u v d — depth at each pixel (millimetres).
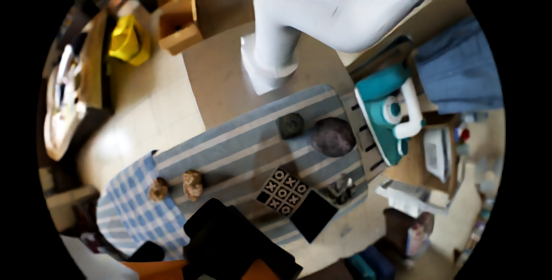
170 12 930
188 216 310
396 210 1161
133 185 297
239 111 371
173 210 307
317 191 338
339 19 115
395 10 69
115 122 1100
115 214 281
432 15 197
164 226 301
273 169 331
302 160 337
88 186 926
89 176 1005
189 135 1181
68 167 748
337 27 123
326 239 1249
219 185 320
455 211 493
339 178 343
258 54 275
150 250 252
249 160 328
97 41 697
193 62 364
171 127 1168
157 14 1164
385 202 1318
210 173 320
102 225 264
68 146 693
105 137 1076
